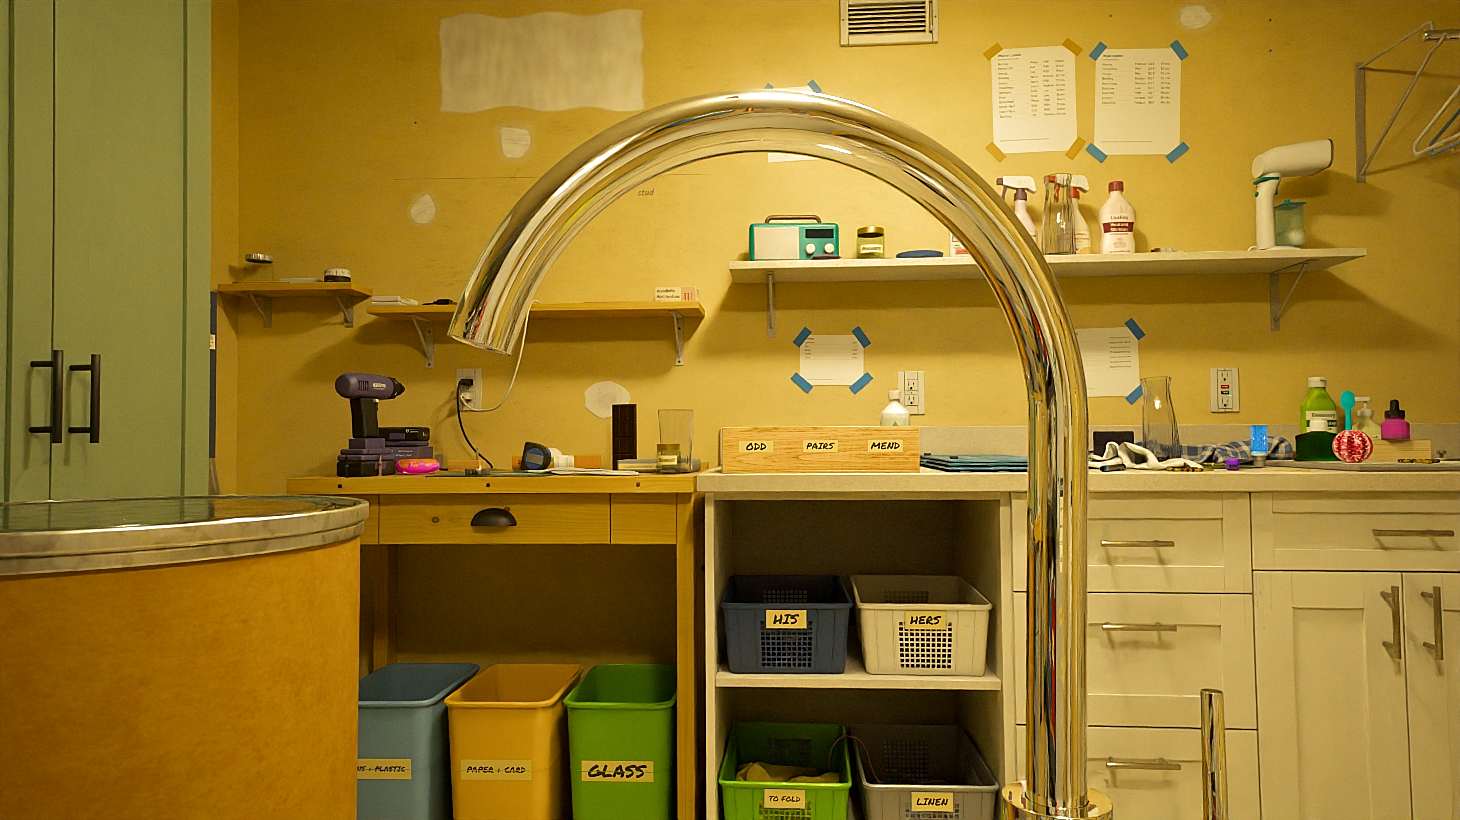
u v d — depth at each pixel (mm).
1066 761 387
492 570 2588
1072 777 387
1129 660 1896
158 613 895
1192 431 2464
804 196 2566
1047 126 2529
